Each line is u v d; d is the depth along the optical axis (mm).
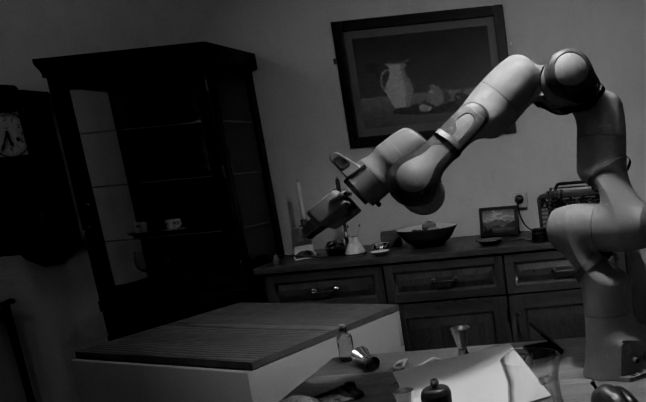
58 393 3529
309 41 3151
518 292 2873
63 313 3442
